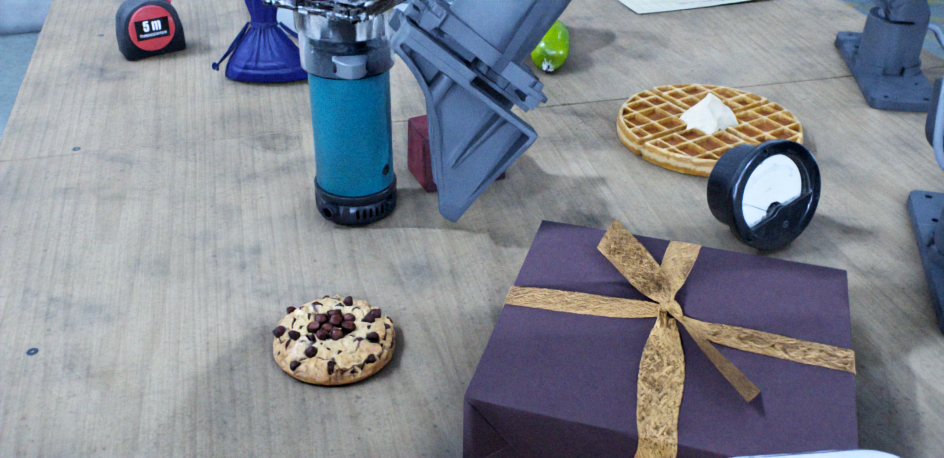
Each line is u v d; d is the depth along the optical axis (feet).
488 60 1.793
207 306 2.259
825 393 1.720
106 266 2.402
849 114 3.157
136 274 2.372
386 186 2.552
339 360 2.008
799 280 2.018
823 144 2.972
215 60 3.556
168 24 3.547
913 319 2.216
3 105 9.851
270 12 3.255
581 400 1.703
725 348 1.827
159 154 2.917
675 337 1.843
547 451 1.718
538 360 1.796
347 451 1.860
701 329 1.863
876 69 3.344
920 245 2.450
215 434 1.899
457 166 1.867
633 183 2.763
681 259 2.076
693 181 2.773
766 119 2.998
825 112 3.170
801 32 3.803
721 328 1.868
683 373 1.759
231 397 1.991
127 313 2.236
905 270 2.386
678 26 3.861
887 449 1.864
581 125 3.087
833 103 3.231
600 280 2.019
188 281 2.346
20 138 3.009
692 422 1.657
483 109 1.823
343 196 2.515
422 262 2.417
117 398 1.988
